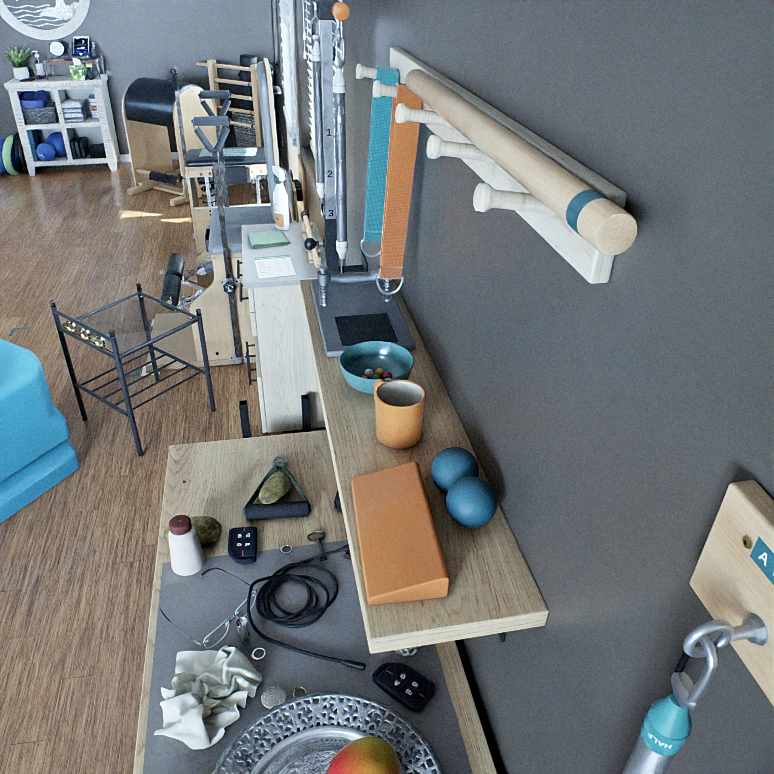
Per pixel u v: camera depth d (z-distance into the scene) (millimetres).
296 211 3718
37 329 3742
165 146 5914
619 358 539
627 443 538
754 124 366
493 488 893
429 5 979
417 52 1073
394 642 709
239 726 980
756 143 366
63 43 5926
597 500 599
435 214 1058
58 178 6109
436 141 698
